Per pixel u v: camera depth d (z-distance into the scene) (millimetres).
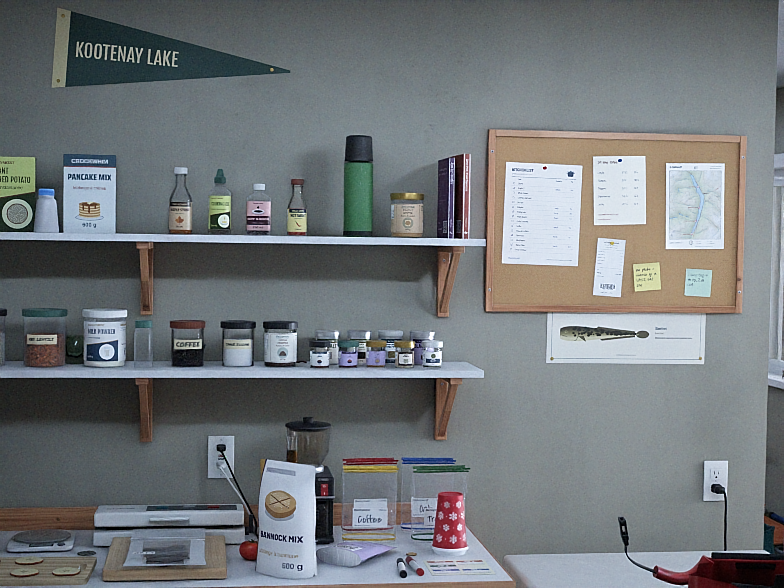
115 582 3009
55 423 3525
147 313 3522
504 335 3679
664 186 3709
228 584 3006
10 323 3496
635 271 3708
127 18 3499
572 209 3674
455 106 3629
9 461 3513
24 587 2955
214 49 3533
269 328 3421
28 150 3481
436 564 3207
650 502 3760
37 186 3489
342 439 3631
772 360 6589
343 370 3380
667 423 3755
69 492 3538
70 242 3507
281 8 3552
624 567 3455
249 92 3551
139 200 3526
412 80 3609
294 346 3443
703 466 3776
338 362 3446
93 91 3496
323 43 3572
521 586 3358
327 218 3596
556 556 3563
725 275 3746
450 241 3397
